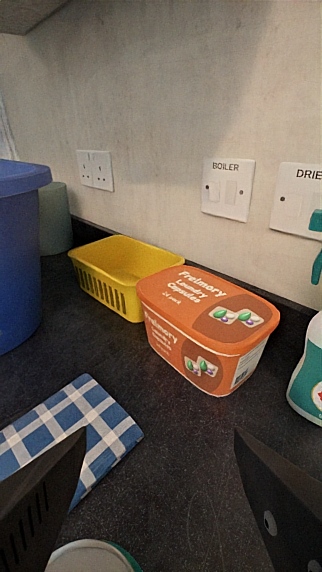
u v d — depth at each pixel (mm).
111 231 658
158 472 254
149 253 538
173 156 446
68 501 89
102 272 437
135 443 274
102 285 465
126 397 328
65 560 124
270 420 297
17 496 66
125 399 325
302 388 284
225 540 209
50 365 375
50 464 80
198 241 475
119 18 421
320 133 286
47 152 784
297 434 282
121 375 358
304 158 306
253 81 315
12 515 62
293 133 304
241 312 316
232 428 290
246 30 300
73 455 92
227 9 305
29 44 643
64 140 687
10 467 250
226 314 313
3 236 314
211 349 276
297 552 65
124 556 123
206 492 238
